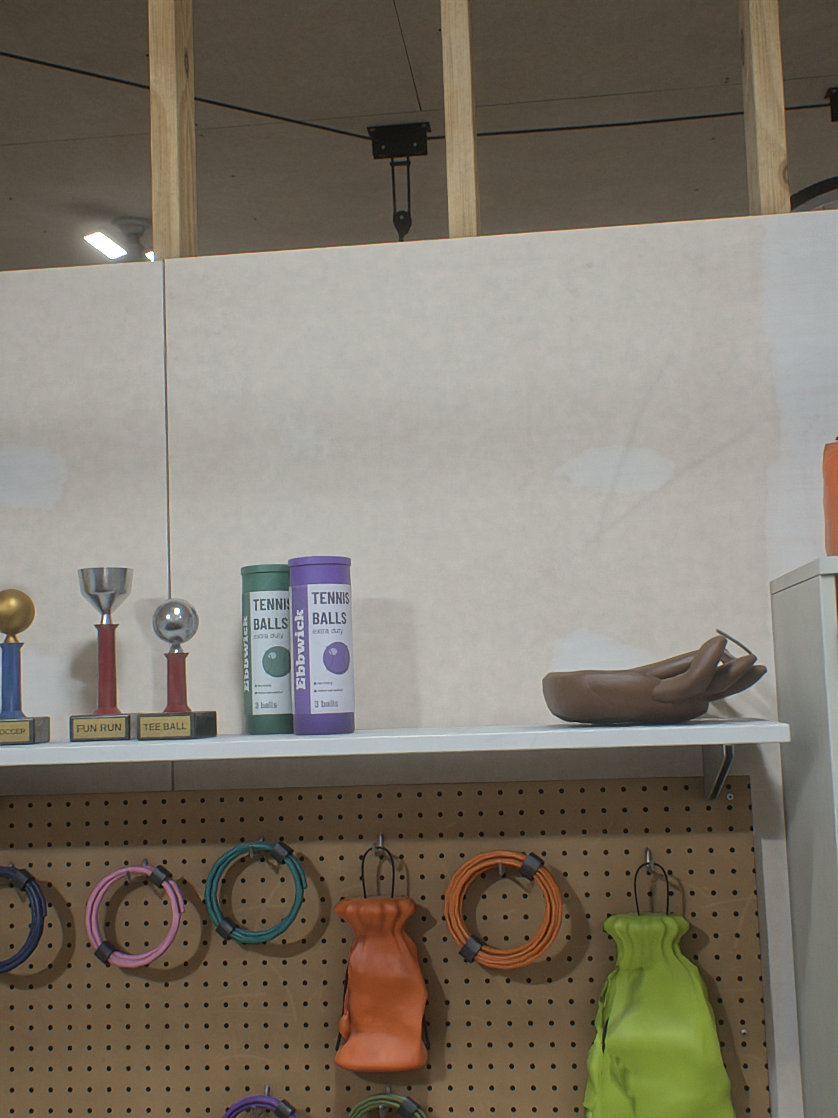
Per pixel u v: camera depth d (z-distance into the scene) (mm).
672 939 1542
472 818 1636
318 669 1518
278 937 1649
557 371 1697
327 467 1720
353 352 1730
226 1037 1645
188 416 1747
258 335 1746
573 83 2925
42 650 1741
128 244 3649
